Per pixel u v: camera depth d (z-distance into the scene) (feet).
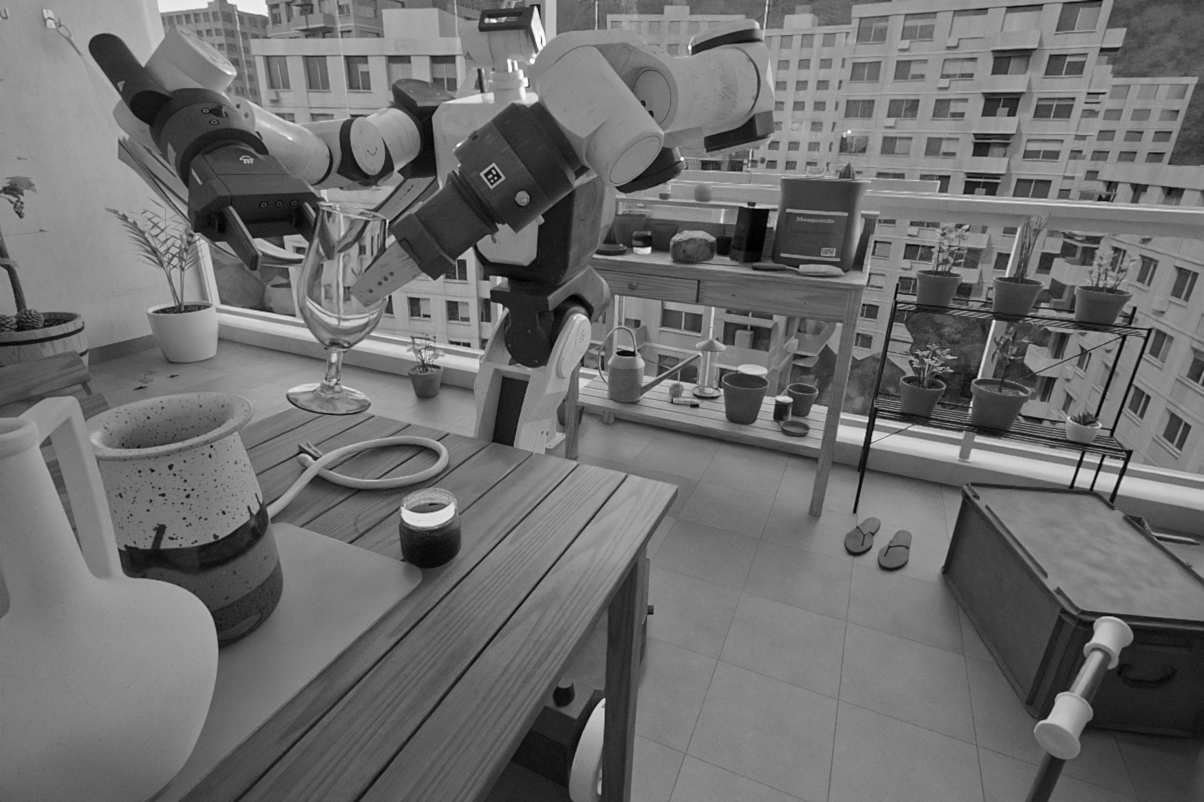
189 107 2.000
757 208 7.217
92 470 1.639
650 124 1.685
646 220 8.511
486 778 1.753
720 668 5.290
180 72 2.073
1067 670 4.694
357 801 1.700
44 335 9.737
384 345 12.209
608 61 1.851
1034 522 5.620
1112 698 4.746
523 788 4.258
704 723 4.780
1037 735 2.294
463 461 3.487
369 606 2.360
